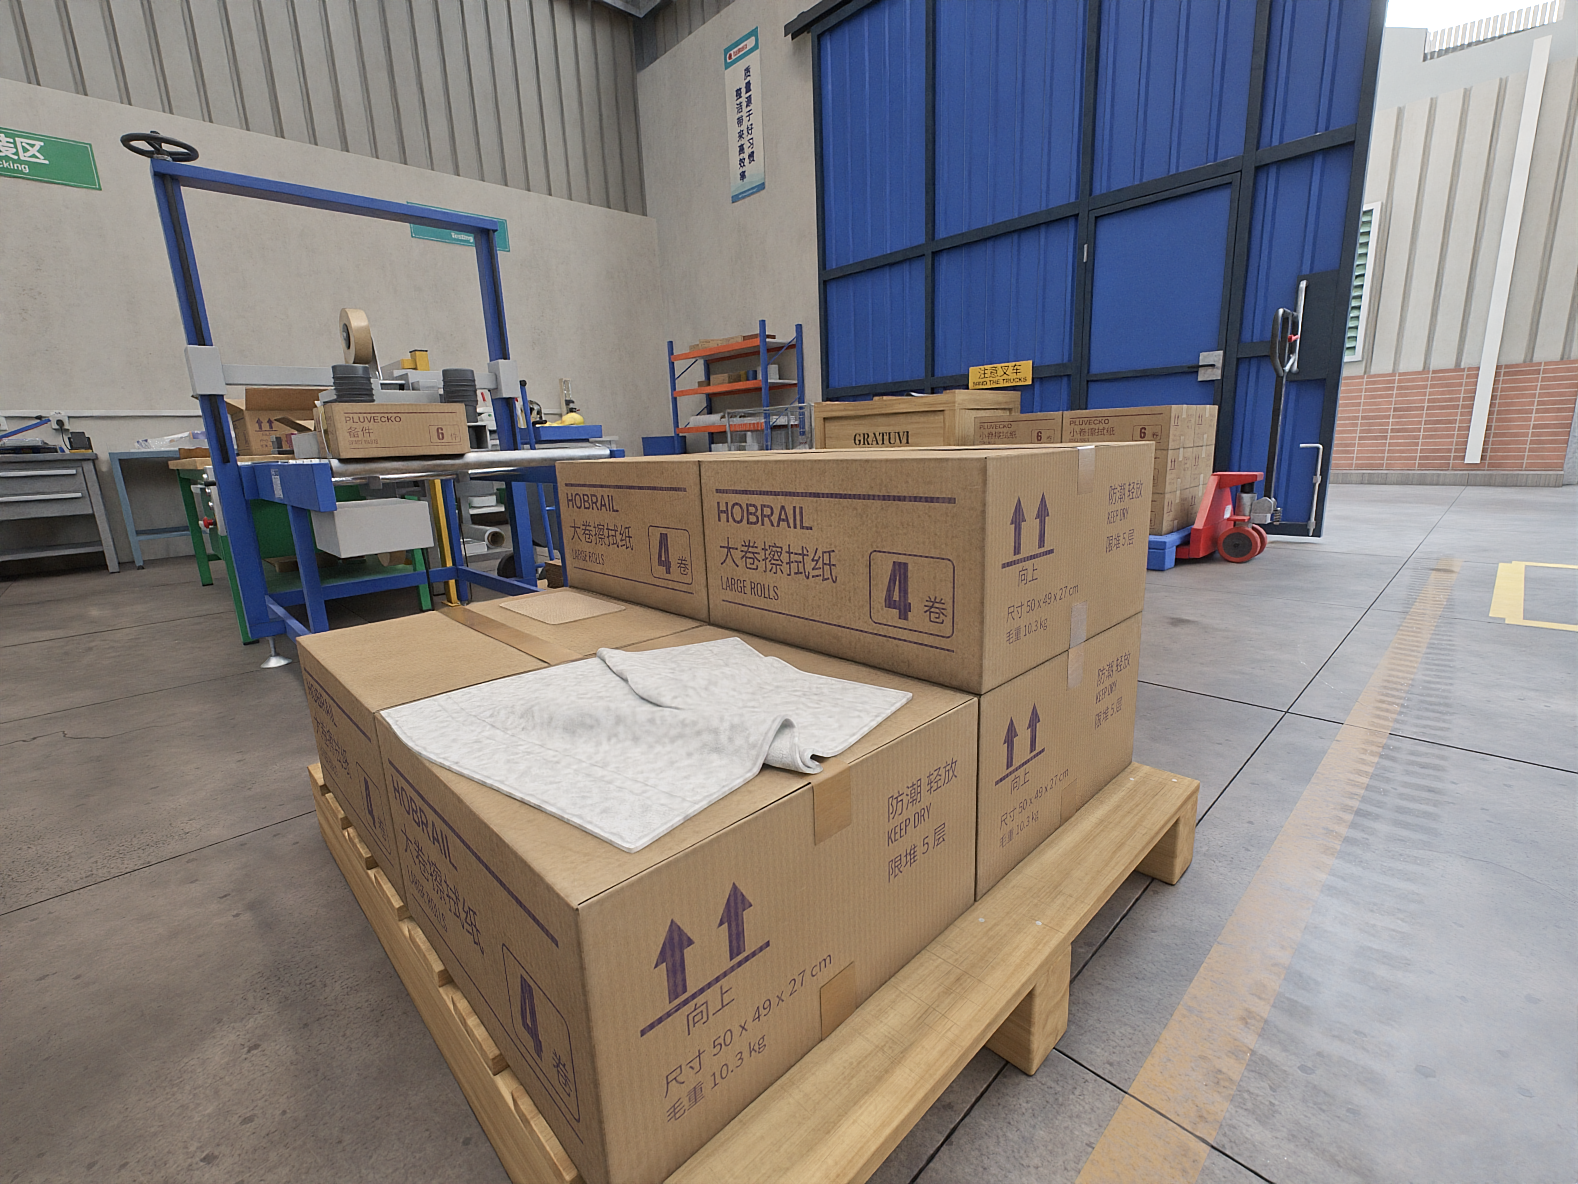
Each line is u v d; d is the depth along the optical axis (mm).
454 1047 759
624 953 478
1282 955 920
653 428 8146
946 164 5115
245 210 5384
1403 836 1168
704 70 6859
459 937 691
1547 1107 707
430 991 802
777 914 584
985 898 841
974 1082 760
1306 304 3722
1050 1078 761
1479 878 1056
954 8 4875
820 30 5662
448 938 725
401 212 2040
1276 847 1152
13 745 1804
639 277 7778
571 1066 508
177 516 5333
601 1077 478
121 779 1582
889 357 5776
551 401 7257
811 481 908
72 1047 856
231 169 5298
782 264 6559
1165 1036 806
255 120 5487
